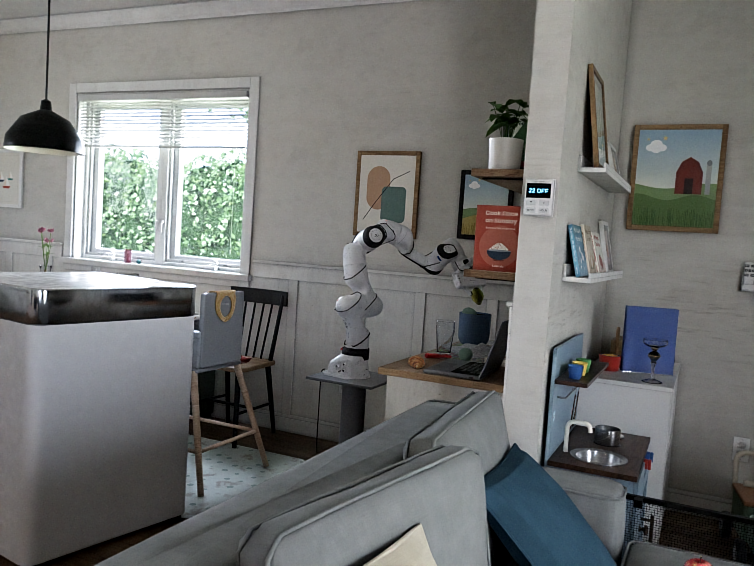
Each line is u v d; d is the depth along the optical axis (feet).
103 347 8.707
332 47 14.101
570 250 8.654
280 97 14.641
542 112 7.718
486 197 12.822
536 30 7.717
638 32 11.728
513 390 7.952
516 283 7.898
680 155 11.462
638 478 7.799
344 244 14.133
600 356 10.345
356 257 10.925
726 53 11.201
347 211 14.081
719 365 11.385
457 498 4.331
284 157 14.649
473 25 12.887
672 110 11.551
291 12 14.466
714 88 11.287
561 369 8.291
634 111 11.792
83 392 8.546
